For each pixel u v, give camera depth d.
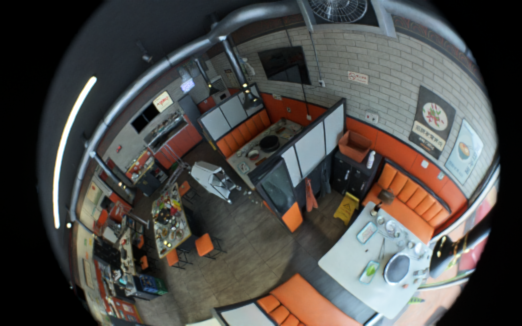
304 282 1.301
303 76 1.705
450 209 0.531
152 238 2.891
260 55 1.986
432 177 0.853
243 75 1.595
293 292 1.238
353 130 1.733
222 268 2.068
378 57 0.785
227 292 1.734
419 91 0.612
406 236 0.912
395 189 1.451
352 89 1.330
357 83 1.216
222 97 4.402
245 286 1.770
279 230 2.291
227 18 0.784
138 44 0.512
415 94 0.680
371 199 1.649
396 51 0.566
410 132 0.964
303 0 0.500
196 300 1.641
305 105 2.215
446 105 0.361
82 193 1.855
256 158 2.371
